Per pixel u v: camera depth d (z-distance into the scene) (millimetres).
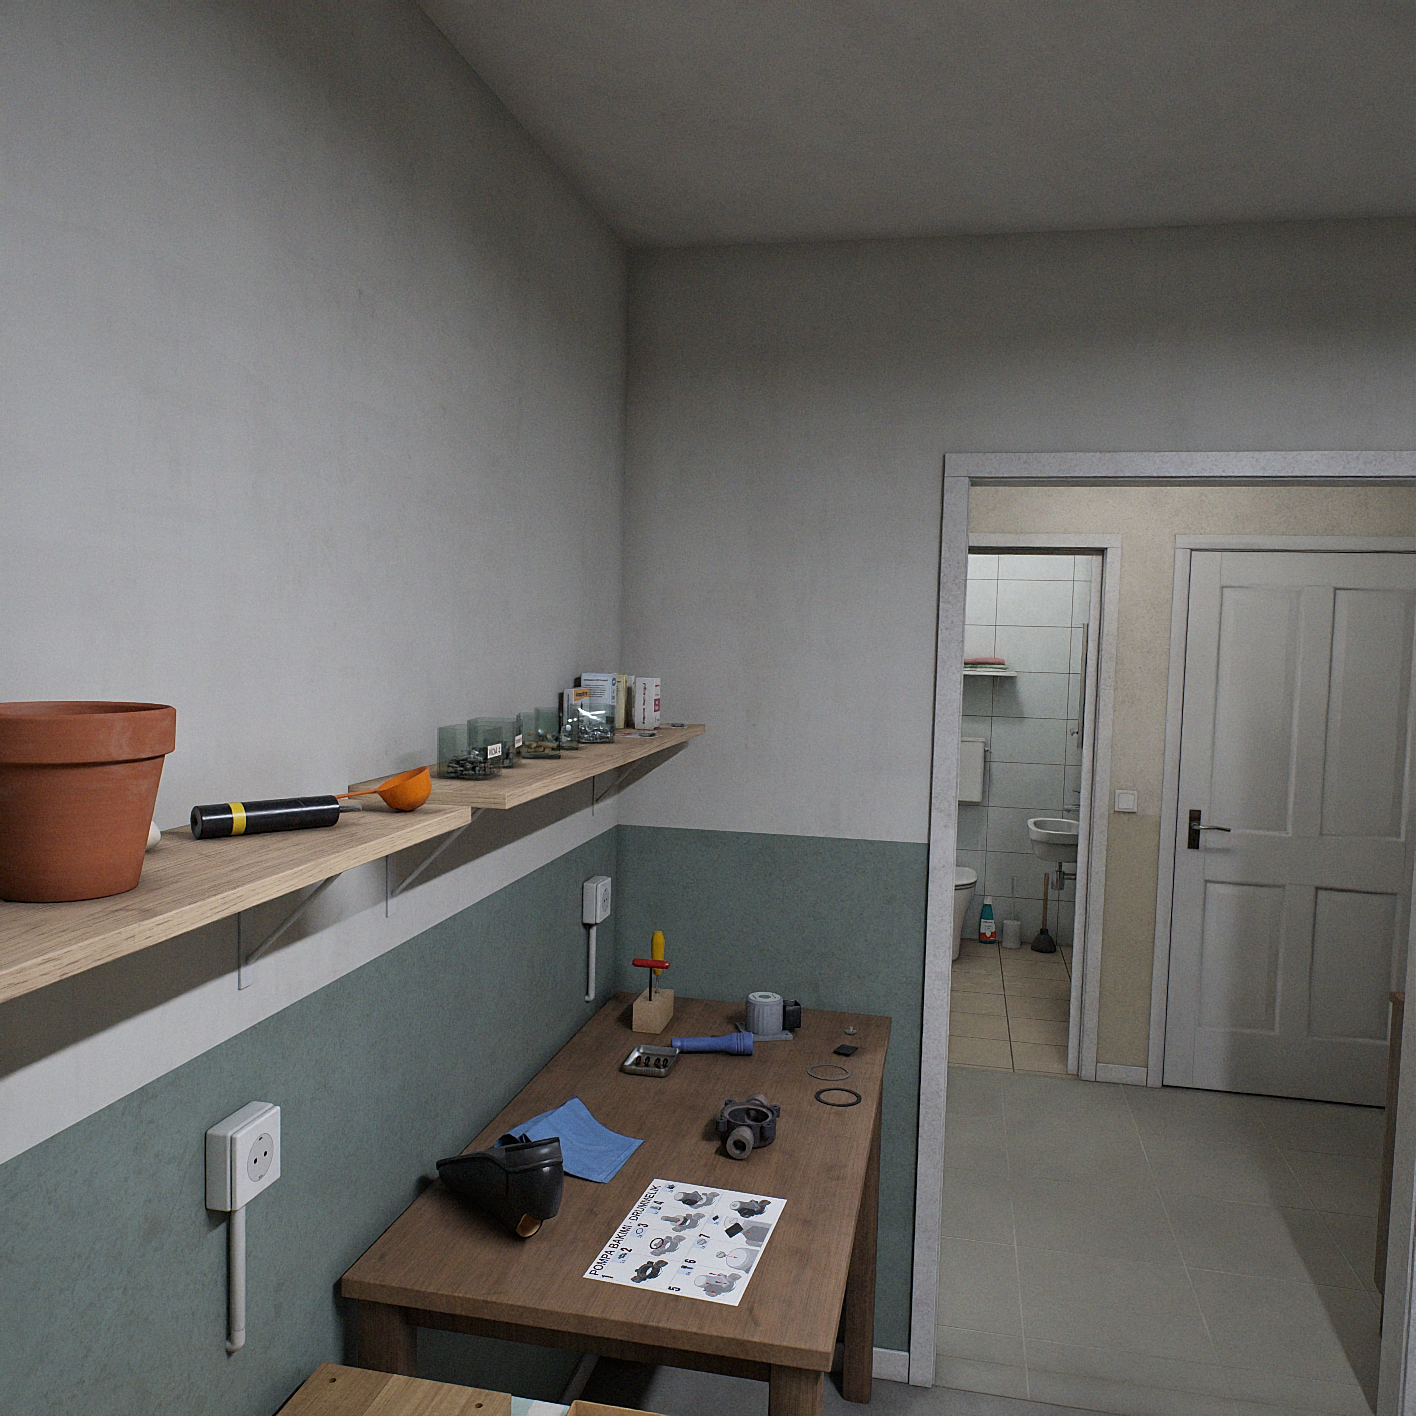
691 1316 1486
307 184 1405
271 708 1374
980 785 6562
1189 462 2480
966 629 6654
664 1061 2327
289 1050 1441
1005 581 6593
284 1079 1433
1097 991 4605
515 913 2172
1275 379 2448
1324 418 2434
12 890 882
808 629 2685
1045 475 2543
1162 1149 4027
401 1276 1560
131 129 1110
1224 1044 4534
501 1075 2135
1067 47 1734
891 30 1698
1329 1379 2791
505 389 2026
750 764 2733
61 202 1029
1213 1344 2920
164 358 1168
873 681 2661
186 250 1194
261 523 1340
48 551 1030
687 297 2696
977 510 4600
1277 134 2013
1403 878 4365
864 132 2047
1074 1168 3867
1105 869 4584
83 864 886
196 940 1255
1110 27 1674
